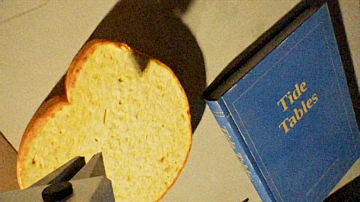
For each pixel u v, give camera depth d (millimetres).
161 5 219
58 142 182
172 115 220
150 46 222
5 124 185
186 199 274
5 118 184
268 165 288
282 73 268
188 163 266
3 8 171
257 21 268
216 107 243
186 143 232
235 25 257
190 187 273
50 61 190
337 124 332
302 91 288
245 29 264
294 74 277
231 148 288
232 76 261
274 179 298
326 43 290
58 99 181
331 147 336
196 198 280
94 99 187
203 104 259
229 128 254
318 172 335
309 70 286
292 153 303
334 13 320
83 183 67
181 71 240
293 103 286
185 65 241
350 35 343
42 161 180
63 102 178
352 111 341
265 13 271
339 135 339
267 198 303
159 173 225
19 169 174
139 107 204
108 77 189
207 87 257
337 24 327
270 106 270
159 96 211
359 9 340
